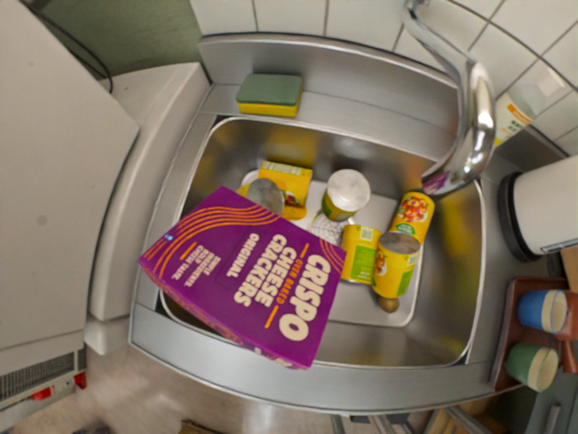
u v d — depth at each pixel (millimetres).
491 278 216
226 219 235
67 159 114
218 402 791
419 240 331
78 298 137
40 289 90
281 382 191
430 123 281
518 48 106
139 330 202
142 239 241
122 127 177
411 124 280
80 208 141
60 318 108
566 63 78
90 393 697
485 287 213
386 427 348
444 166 65
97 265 176
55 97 82
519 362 139
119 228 194
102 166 163
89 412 638
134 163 210
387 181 365
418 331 308
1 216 56
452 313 253
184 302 171
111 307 180
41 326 84
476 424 288
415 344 267
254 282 192
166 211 245
